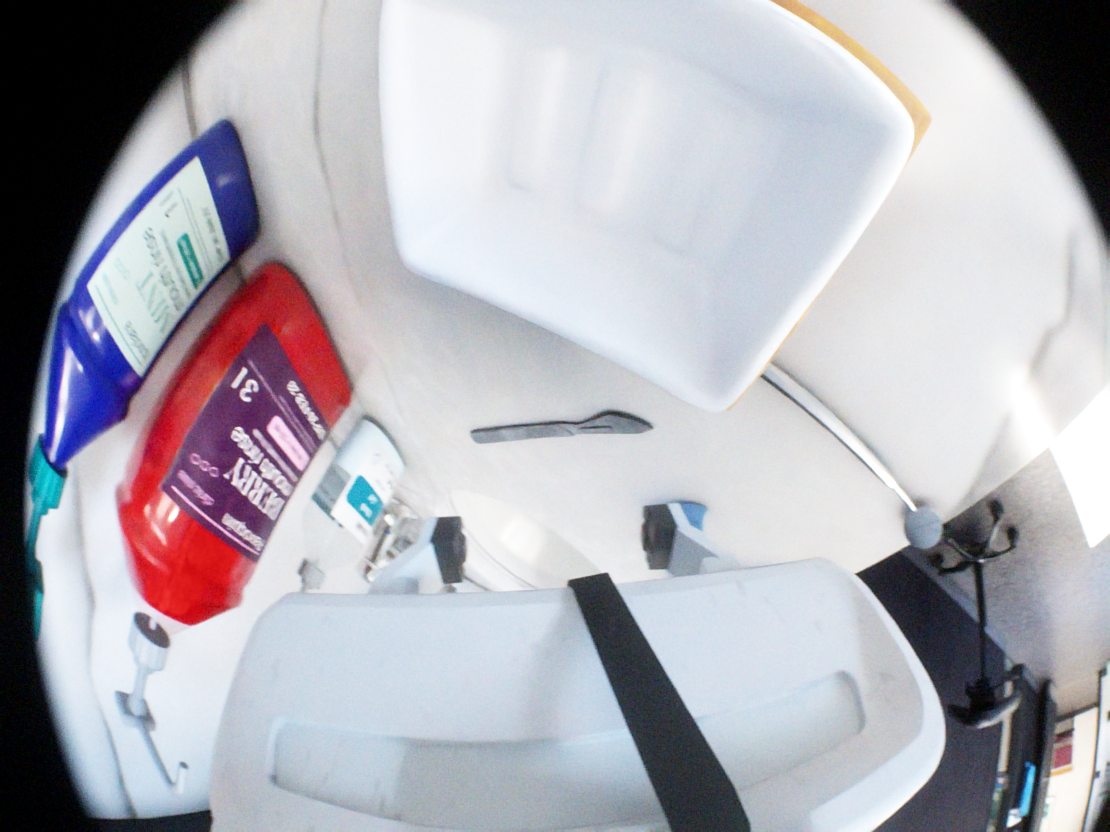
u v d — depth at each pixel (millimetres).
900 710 53
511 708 64
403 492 470
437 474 354
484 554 672
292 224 131
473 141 68
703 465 183
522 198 84
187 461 117
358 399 293
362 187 108
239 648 316
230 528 166
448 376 211
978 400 72
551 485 270
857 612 80
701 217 72
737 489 185
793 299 57
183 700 193
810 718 63
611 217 81
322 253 149
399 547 506
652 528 129
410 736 57
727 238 73
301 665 63
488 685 68
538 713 64
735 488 185
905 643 66
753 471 169
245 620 326
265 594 365
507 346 171
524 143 67
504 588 705
